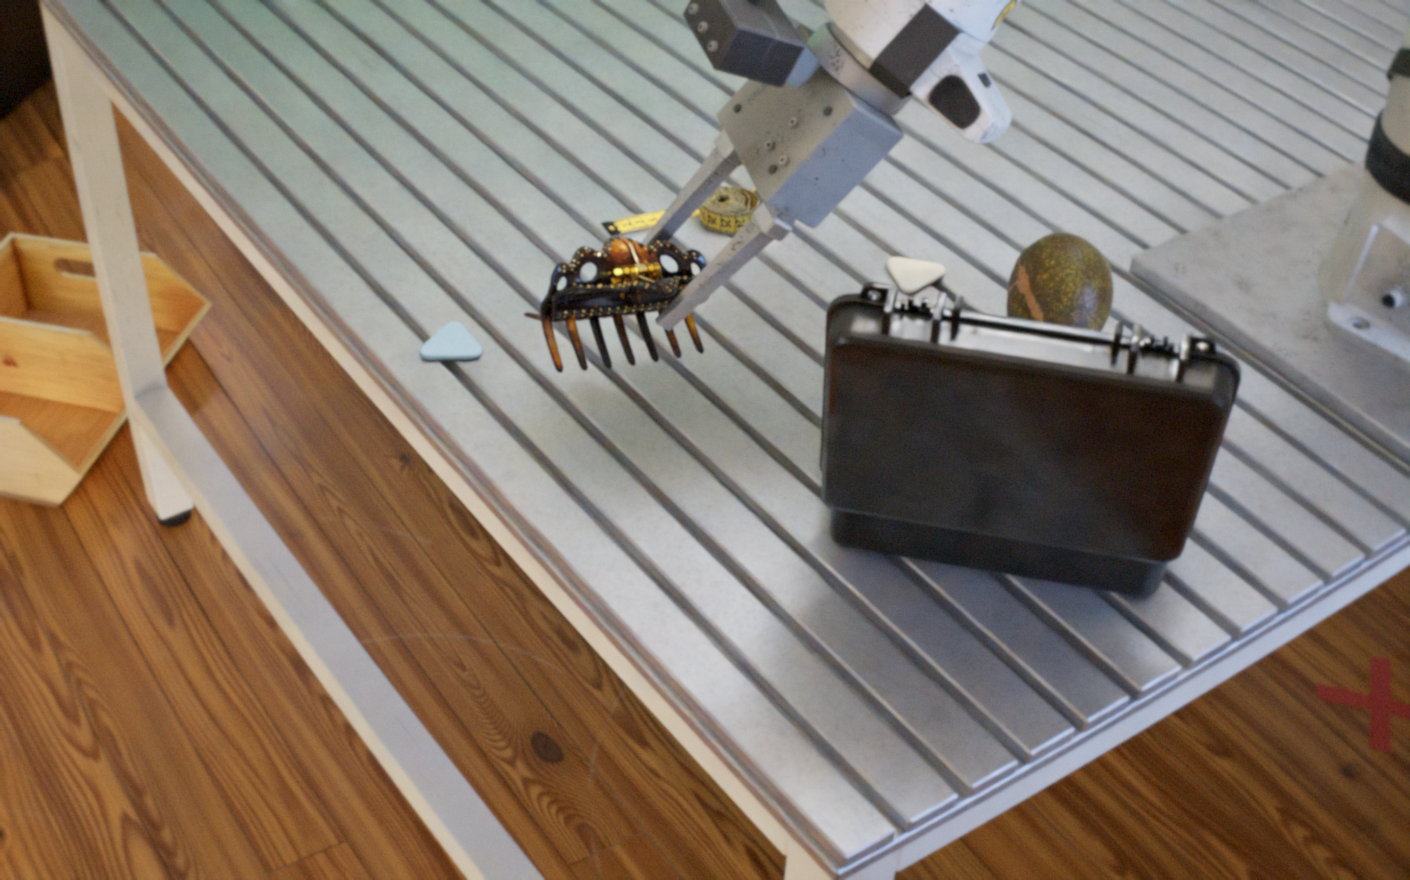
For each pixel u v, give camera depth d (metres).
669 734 1.970
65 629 2.071
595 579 1.075
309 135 1.466
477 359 1.237
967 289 1.309
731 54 1.016
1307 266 1.315
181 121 1.484
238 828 1.854
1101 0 1.683
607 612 1.062
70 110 1.808
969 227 1.372
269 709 1.985
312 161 1.437
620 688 2.021
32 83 3.042
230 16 1.641
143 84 1.535
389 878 1.811
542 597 2.130
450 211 1.379
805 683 1.013
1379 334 1.234
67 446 2.312
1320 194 1.394
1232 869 1.824
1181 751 1.952
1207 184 1.429
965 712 0.997
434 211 1.395
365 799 1.891
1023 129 1.496
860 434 0.958
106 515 2.225
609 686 2.023
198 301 2.455
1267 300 1.279
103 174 1.873
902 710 0.997
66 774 1.901
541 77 1.543
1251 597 1.067
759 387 1.217
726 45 1.012
